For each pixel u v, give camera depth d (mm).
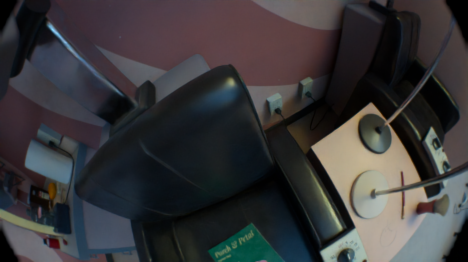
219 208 494
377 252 160
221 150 226
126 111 258
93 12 152
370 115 332
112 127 274
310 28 424
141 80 372
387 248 147
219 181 287
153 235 394
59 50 91
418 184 89
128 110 258
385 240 165
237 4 298
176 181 246
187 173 238
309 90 709
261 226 416
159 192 256
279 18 366
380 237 180
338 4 337
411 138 228
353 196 267
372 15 241
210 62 428
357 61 447
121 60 293
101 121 397
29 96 131
